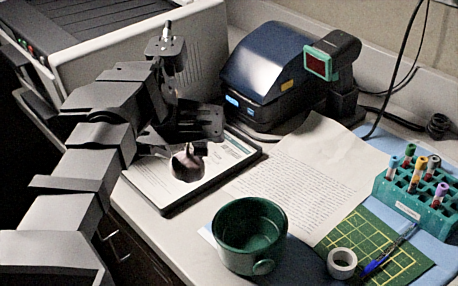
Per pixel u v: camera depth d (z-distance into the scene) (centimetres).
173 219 72.3
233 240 67.6
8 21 78.5
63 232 26.2
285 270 64.5
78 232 26.2
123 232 99.4
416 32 82.6
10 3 83.9
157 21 76.2
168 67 53.1
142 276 112.8
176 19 77.4
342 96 83.9
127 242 102.5
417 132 86.2
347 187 75.8
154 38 54.8
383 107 81.8
